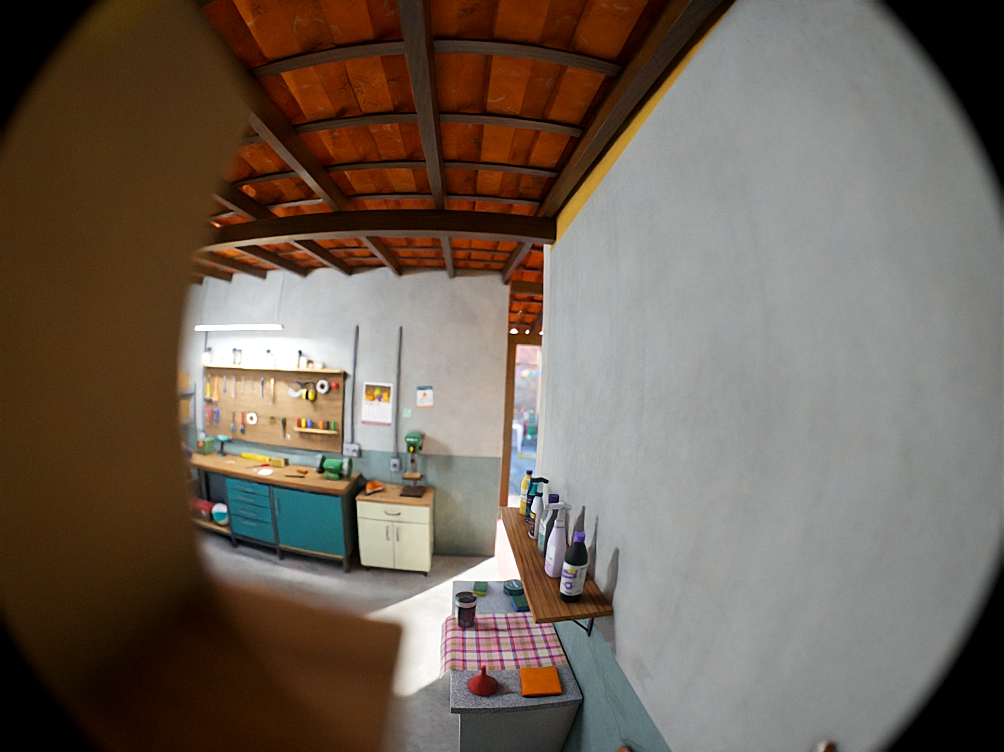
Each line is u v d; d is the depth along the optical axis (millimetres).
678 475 603
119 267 66
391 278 3384
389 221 1573
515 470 7404
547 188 1586
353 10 421
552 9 455
